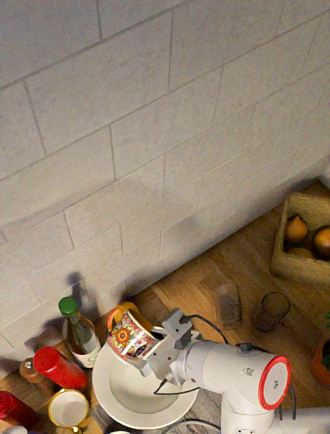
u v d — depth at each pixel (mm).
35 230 594
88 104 475
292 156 905
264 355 529
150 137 582
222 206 895
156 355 651
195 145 661
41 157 495
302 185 1079
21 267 643
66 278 748
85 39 411
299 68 663
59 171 531
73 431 807
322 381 900
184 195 763
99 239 711
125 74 472
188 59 510
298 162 949
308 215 1011
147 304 990
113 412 814
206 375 575
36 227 590
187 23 468
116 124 525
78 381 820
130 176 625
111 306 966
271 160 861
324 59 685
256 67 599
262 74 619
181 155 660
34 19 368
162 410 845
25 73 402
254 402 528
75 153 522
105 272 817
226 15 491
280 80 658
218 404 903
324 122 867
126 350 724
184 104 570
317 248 1008
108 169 583
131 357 710
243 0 489
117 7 404
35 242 615
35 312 779
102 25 410
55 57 407
